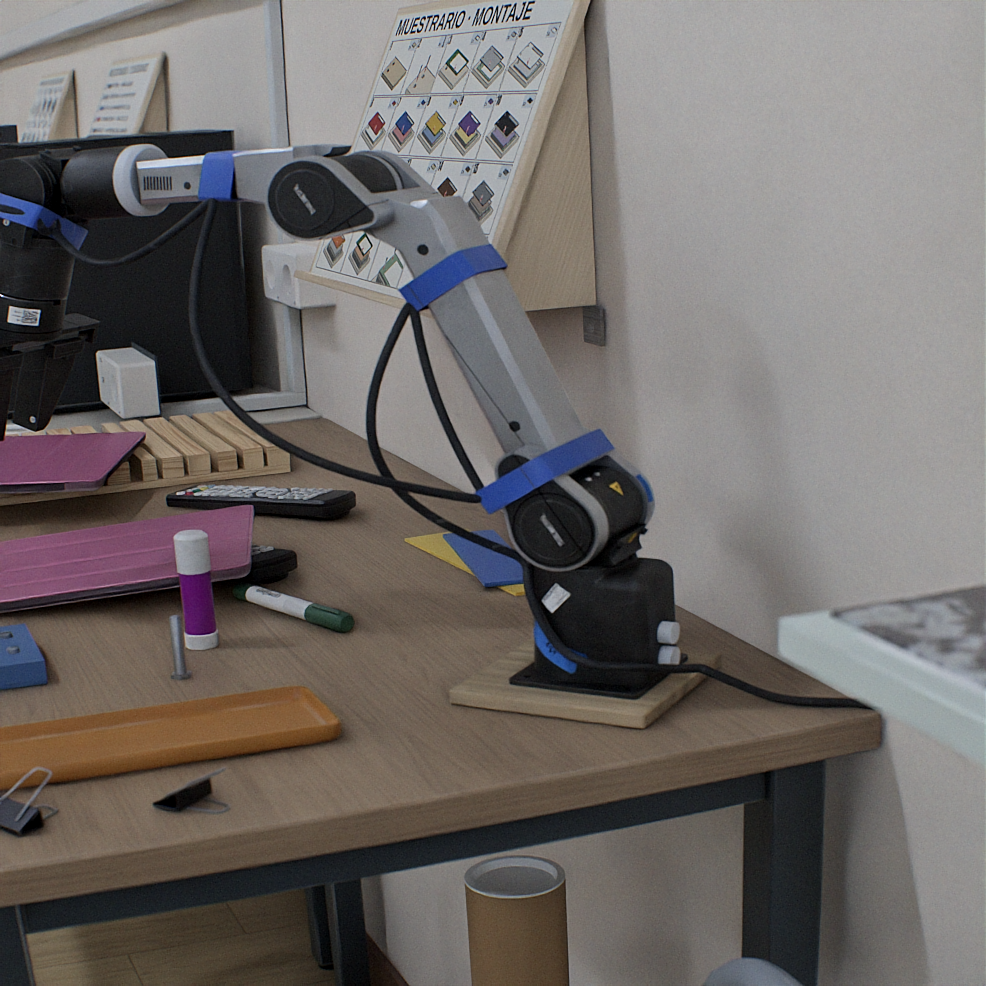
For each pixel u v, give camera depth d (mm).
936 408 1027
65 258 1299
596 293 1435
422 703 1181
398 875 2247
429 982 2199
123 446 1849
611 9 1326
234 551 1449
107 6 2995
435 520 1165
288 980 2434
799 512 1193
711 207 1237
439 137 1524
